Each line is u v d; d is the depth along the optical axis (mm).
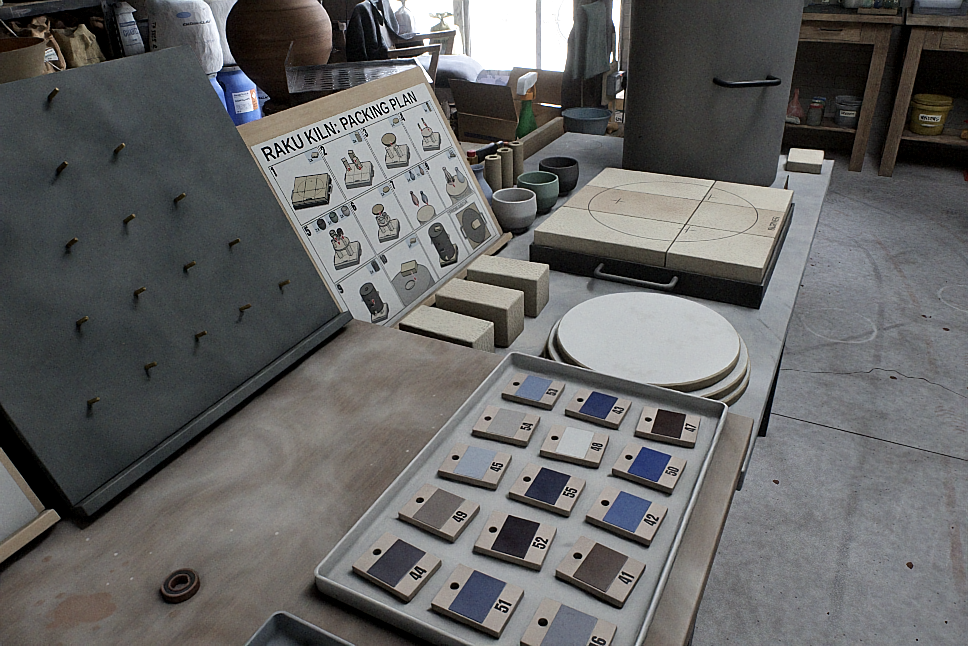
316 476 656
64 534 600
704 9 1312
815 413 2119
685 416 697
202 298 749
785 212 1231
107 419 644
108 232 685
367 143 1074
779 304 1074
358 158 1051
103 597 541
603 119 2988
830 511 1771
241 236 805
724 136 1417
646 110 1473
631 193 1328
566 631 491
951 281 2830
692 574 544
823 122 4171
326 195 984
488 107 3214
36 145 650
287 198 929
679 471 630
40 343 615
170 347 708
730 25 1314
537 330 1031
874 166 4120
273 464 673
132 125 731
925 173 3990
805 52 4270
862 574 1597
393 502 618
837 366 2332
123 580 555
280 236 848
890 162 3912
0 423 682
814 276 2907
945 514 1744
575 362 878
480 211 1263
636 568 538
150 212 725
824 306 2686
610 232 1169
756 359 945
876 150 4329
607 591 520
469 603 515
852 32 3745
